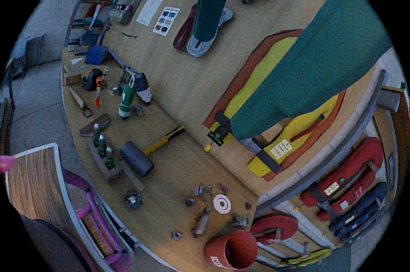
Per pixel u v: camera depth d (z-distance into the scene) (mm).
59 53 1293
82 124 399
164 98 773
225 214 482
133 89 491
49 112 835
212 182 587
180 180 509
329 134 401
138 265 543
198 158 659
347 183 356
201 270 251
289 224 538
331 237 416
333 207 381
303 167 518
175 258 260
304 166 514
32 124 541
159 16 610
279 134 447
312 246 520
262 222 632
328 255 370
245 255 286
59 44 1131
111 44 935
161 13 596
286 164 455
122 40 835
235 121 58
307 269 476
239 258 288
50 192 107
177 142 663
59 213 98
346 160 341
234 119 60
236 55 512
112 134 473
